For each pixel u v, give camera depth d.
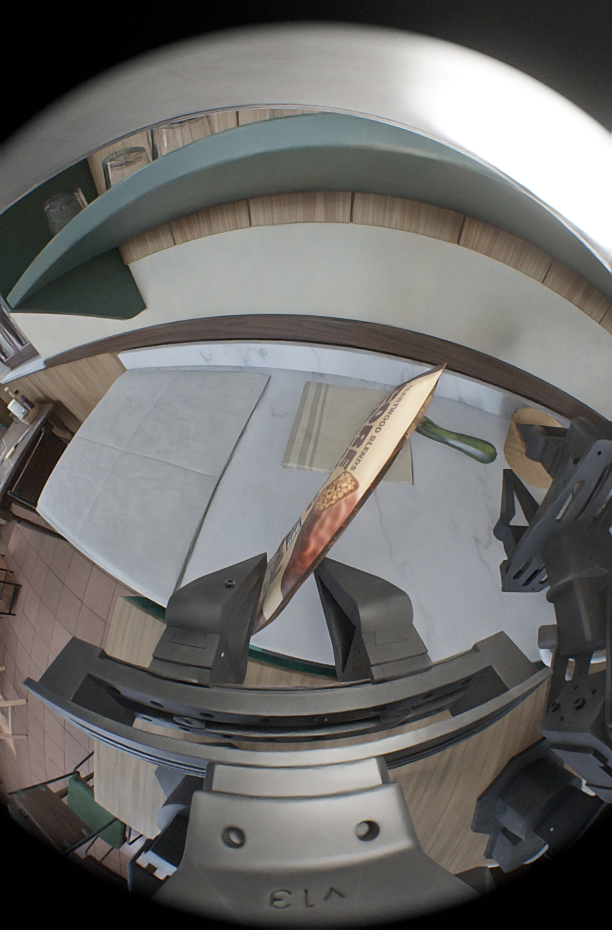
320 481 0.318
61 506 0.290
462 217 0.138
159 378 0.445
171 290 0.328
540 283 0.163
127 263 0.248
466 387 0.359
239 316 0.371
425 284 0.255
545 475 0.249
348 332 0.359
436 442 0.348
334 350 0.379
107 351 0.469
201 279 0.309
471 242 0.163
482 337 0.294
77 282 0.180
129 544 0.264
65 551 1.079
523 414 0.311
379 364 0.380
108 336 0.435
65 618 0.840
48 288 0.136
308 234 0.227
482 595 0.229
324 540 0.100
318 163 0.059
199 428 0.364
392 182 0.085
